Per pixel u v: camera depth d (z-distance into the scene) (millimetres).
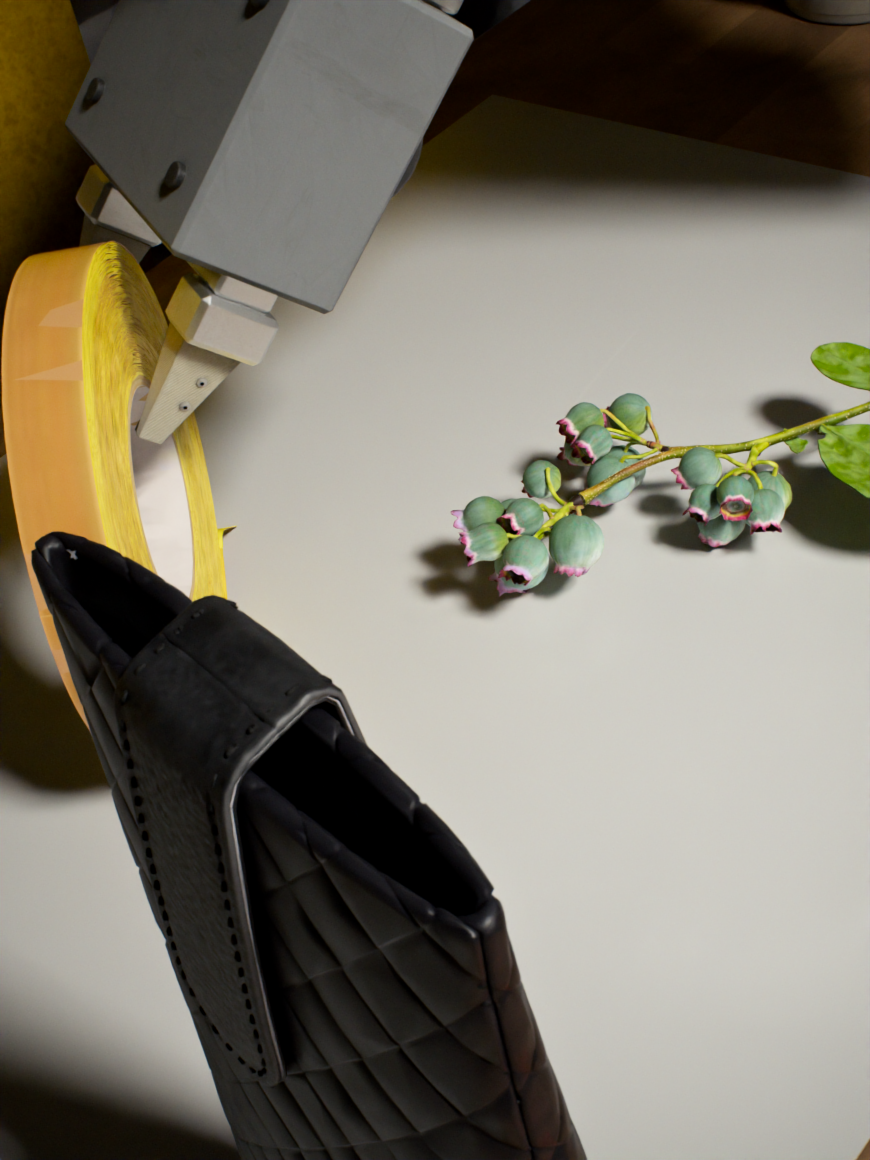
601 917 380
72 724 455
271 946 203
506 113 664
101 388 377
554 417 517
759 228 573
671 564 460
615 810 402
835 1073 343
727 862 385
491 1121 189
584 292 564
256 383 558
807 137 614
